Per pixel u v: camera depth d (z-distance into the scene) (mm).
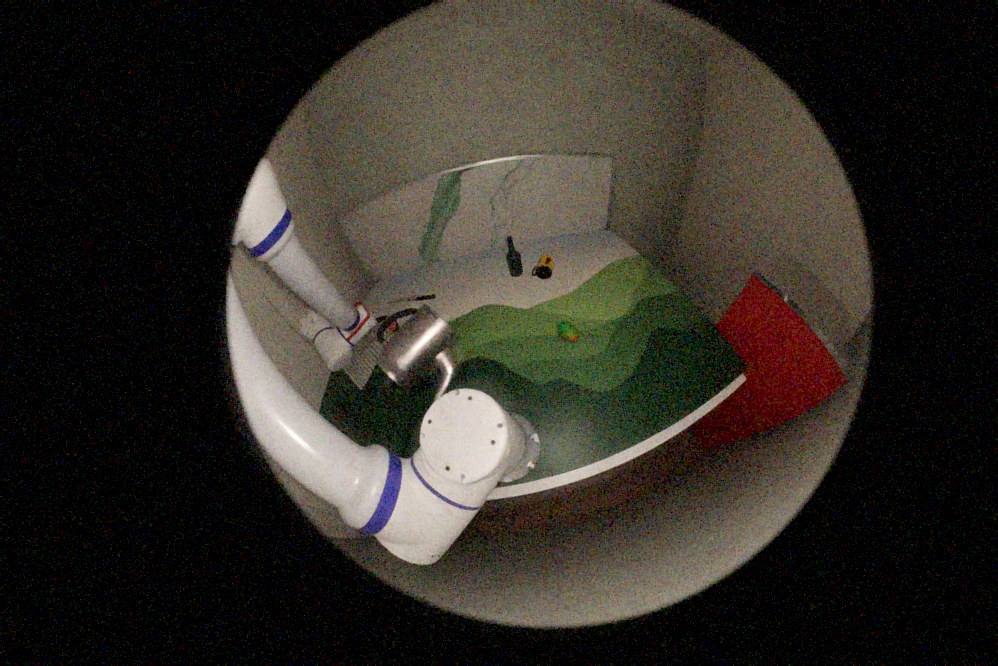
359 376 552
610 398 524
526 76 603
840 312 261
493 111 715
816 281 430
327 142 416
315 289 237
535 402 531
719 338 625
